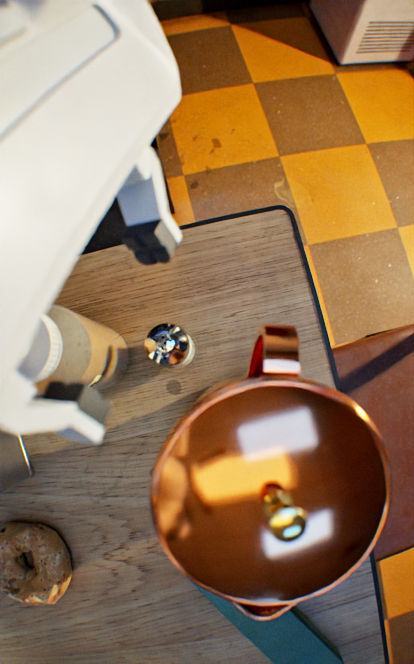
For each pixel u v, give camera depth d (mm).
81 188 110
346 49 1136
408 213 1171
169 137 1207
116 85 123
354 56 1172
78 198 109
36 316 97
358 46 1121
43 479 371
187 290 390
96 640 351
